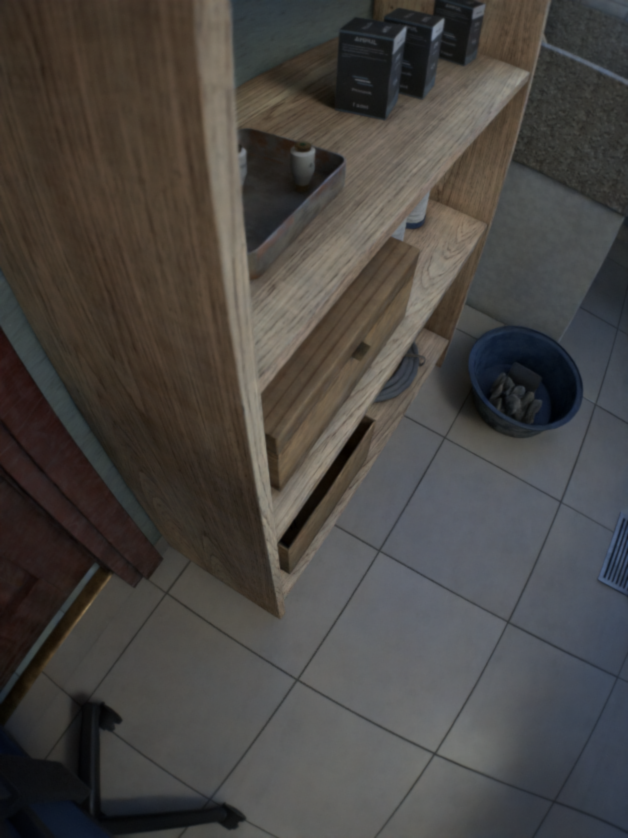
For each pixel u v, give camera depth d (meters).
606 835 0.826
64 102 0.221
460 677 1.054
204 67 0.171
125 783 0.907
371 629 1.109
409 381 1.257
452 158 0.550
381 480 1.285
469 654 1.079
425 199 0.946
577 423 1.375
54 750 0.927
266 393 0.630
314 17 0.659
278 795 0.919
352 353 0.706
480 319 1.544
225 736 0.983
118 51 0.178
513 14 0.635
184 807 0.891
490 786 0.919
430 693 1.037
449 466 1.306
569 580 1.160
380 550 1.201
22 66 0.210
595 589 1.146
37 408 0.593
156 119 0.203
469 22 0.615
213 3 0.150
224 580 1.111
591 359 1.487
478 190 0.972
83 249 0.331
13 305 0.504
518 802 0.891
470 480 1.288
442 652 1.083
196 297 0.299
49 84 0.214
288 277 0.438
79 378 0.569
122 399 0.530
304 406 0.632
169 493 0.740
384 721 1.007
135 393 0.490
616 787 0.882
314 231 0.467
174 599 1.132
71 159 0.258
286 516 0.713
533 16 0.618
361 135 0.554
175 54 0.168
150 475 0.723
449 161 0.545
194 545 0.970
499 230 1.298
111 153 0.236
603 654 1.062
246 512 0.582
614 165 0.945
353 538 1.213
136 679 1.035
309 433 0.711
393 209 0.486
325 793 0.923
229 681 1.045
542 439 1.349
